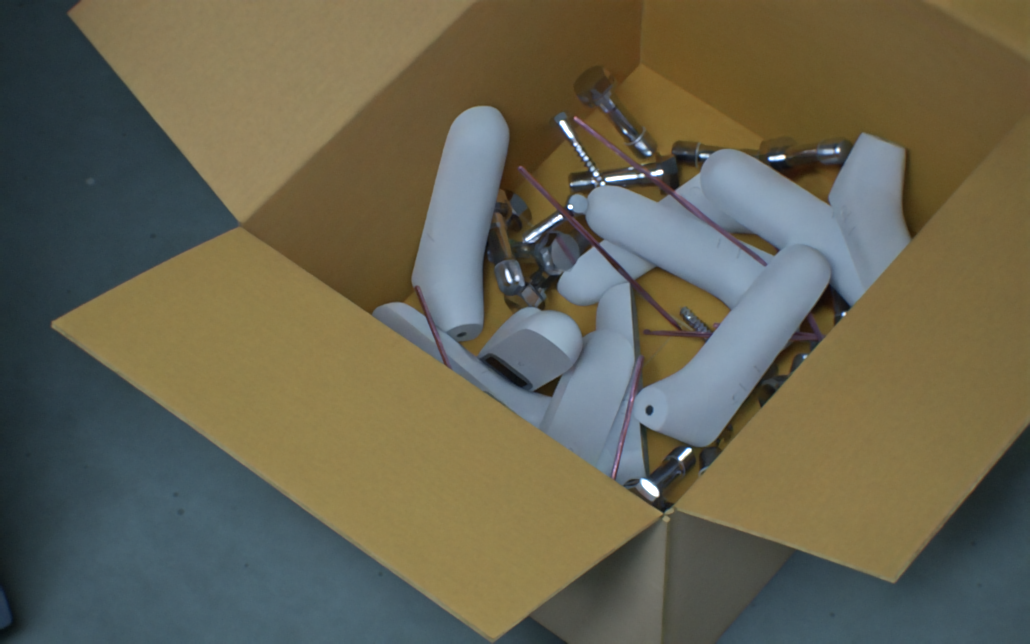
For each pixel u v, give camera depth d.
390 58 1.613
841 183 1.736
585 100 1.802
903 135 1.742
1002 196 1.541
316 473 1.412
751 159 1.727
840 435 1.447
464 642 1.661
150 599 1.680
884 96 1.728
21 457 1.734
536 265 1.799
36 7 1.925
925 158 1.744
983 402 1.424
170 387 1.436
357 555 1.693
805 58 1.755
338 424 1.444
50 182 1.846
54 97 1.884
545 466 1.461
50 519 1.711
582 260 1.753
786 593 1.674
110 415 1.750
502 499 1.431
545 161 1.839
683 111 1.859
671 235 1.728
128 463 1.731
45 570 1.692
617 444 1.680
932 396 1.441
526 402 1.693
